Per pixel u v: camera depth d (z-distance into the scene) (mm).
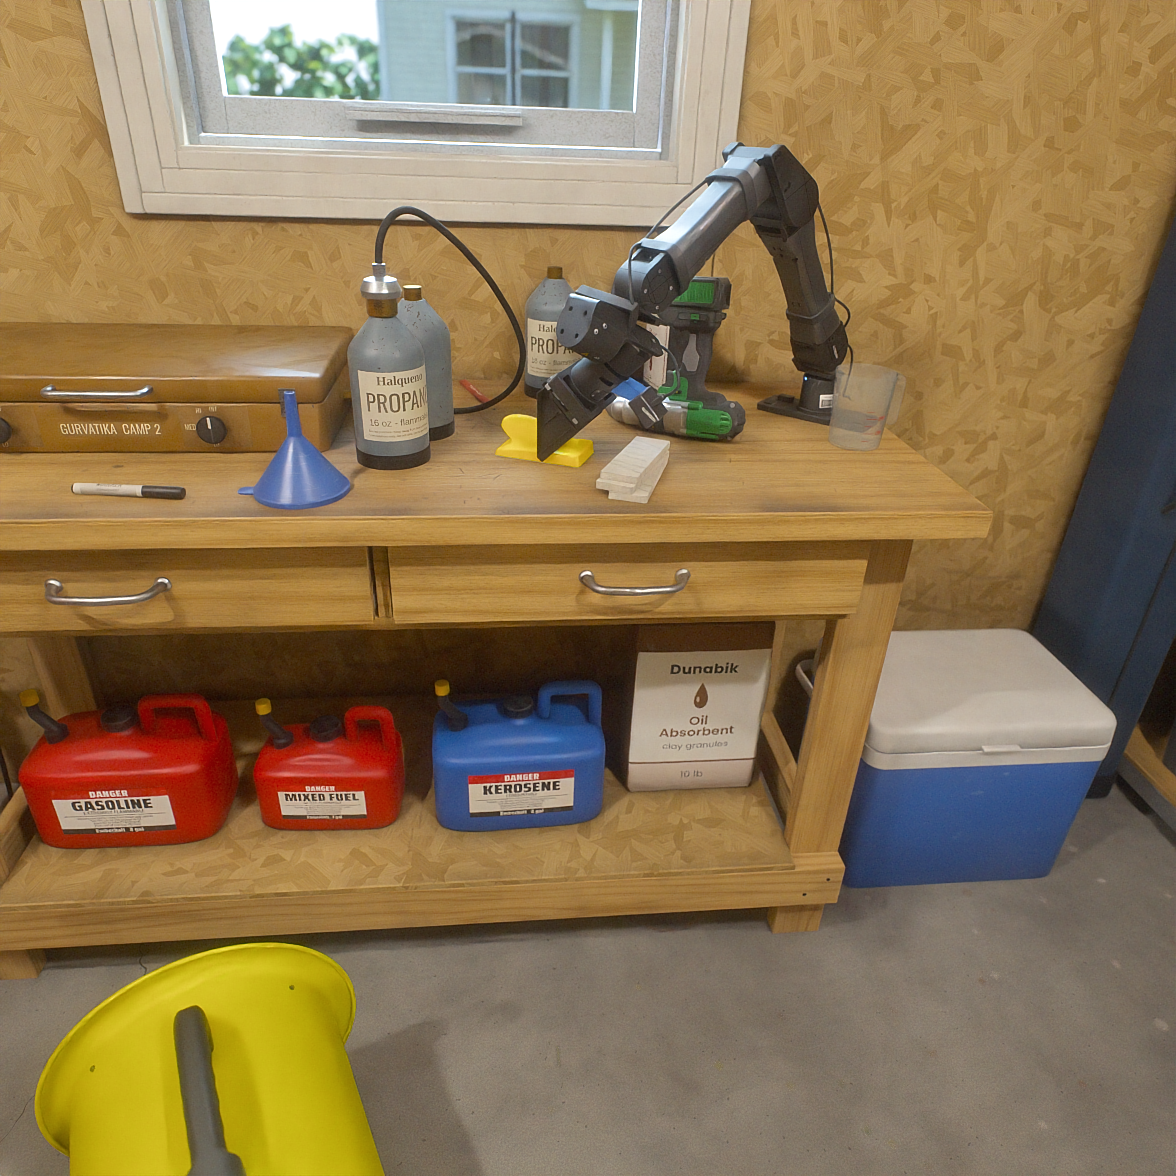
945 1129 1269
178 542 976
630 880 1407
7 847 1443
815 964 1513
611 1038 1378
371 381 1061
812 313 1249
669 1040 1378
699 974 1488
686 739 1515
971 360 1592
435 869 1394
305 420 1139
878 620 1245
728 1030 1397
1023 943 1568
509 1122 1257
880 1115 1284
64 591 1036
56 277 1373
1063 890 1682
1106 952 1556
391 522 989
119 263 1372
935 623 1881
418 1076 1313
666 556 1094
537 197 1372
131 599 1005
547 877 1387
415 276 1425
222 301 1415
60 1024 1368
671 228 1062
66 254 1358
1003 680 1619
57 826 1376
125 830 1391
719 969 1498
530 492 1067
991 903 1647
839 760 1373
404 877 1377
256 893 1339
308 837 1446
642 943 1540
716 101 1330
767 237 1170
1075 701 1566
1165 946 1572
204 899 1334
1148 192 1474
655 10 1332
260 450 1154
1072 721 1513
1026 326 1570
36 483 1040
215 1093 836
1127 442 1579
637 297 1036
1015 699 1565
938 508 1065
